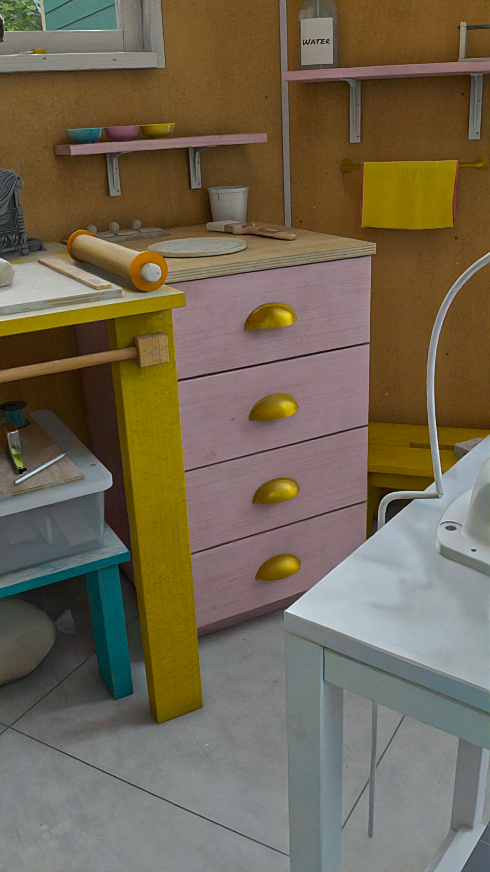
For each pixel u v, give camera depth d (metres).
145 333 1.120
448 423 1.947
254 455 1.450
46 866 1.102
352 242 1.437
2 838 1.150
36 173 1.584
